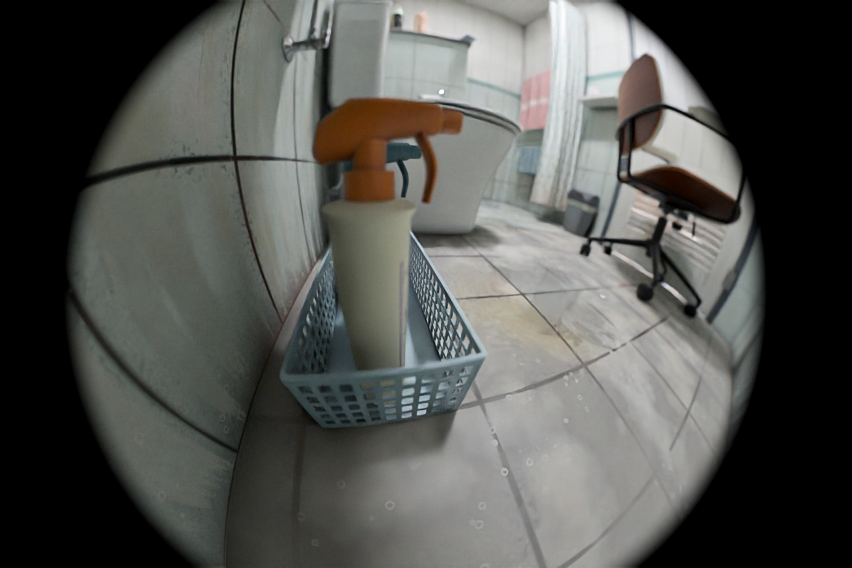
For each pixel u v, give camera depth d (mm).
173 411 63
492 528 90
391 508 107
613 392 187
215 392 114
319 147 83
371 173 92
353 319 118
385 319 119
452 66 633
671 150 340
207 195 110
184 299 94
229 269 155
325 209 96
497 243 687
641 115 236
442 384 215
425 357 248
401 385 134
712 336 232
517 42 913
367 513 103
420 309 330
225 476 85
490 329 305
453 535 88
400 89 693
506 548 72
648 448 102
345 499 110
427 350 258
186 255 96
